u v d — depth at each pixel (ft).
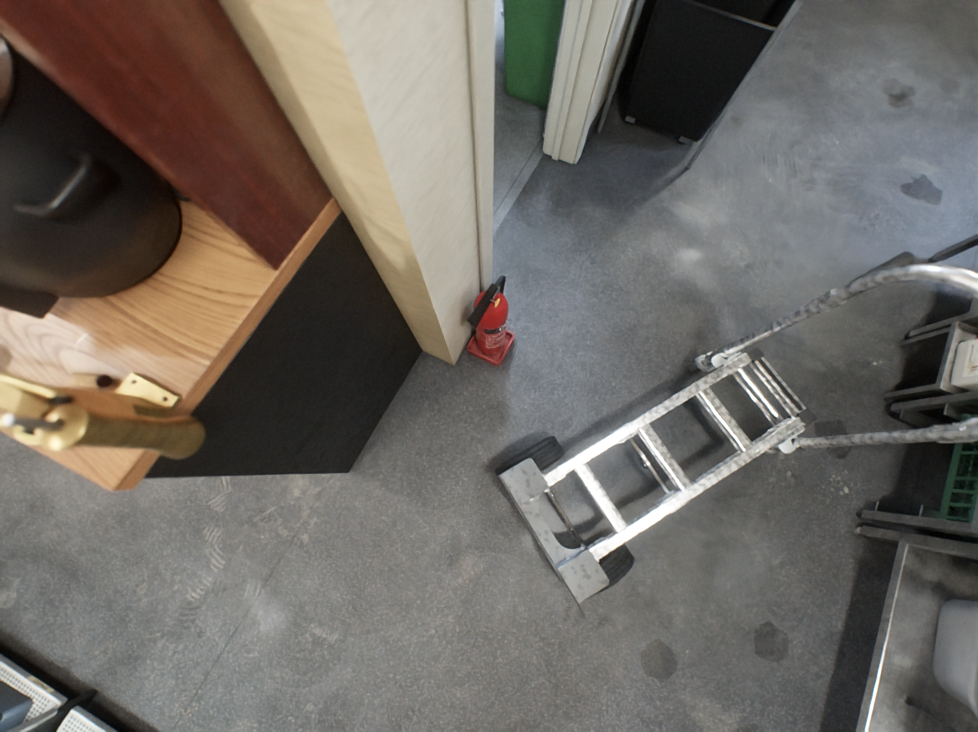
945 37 7.167
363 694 4.518
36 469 5.150
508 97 6.798
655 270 5.944
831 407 5.413
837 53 7.069
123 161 1.860
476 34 1.966
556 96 5.481
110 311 2.220
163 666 4.587
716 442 5.281
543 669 4.589
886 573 4.881
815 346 5.643
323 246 2.548
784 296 5.845
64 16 1.114
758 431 5.322
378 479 5.136
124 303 2.234
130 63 1.283
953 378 4.812
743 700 4.528
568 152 6.254
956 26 7.239
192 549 4.905
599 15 4.389
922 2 7.389
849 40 7.146
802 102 6.790
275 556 4.888
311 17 1.306
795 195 6.305
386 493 5.091
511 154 6.485
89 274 1.919
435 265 3.087
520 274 5.913
